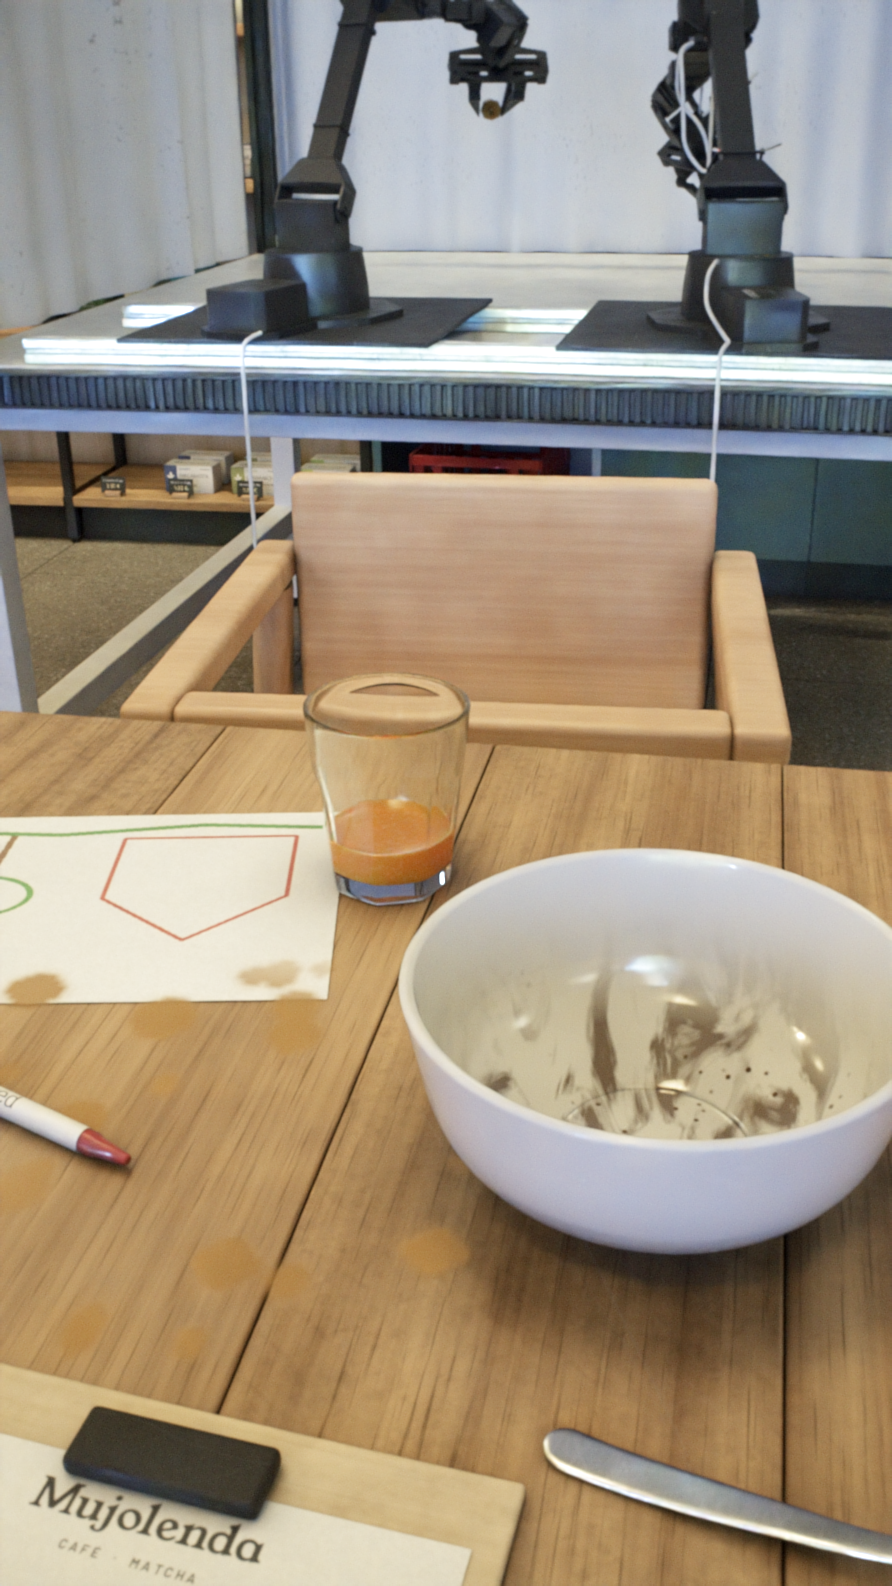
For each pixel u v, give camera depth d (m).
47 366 1.762
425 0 1.795
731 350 1.557
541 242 2.819
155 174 2.458
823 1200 0.371
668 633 1.072
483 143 2.758
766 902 0.465
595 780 0.684
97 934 0.567
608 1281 0.400
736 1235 0.367
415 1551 0.321
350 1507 0.332
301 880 0.603
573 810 0.657
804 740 2.502
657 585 1.057
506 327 1.916
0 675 1.983
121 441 3.856
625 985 0.482
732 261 1.658
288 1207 0.429
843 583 3.155
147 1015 0.517
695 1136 0.444
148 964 0.547
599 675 1.093
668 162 2.206
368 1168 0.444
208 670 0.880
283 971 0.542
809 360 1.573
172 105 2.449
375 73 2.738
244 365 1.635
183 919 0.576
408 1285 0.400
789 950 0.462
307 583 1.092
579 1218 0.370
